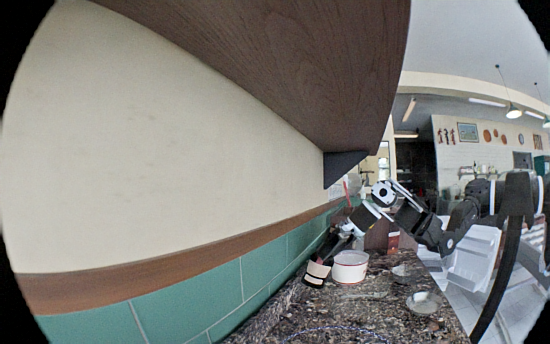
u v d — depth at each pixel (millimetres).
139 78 132
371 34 144
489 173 2599
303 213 573
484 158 2840
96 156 100
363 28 138
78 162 83
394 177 2341
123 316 94
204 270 206
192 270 188
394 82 231
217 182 253
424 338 199
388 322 297
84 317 51
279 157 442
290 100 330
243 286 292
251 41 170
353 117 399
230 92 274
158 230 162
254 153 343
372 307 376
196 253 198
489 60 1059
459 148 3193
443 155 3383
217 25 137
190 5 102
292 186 515
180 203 193
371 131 491
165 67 159
